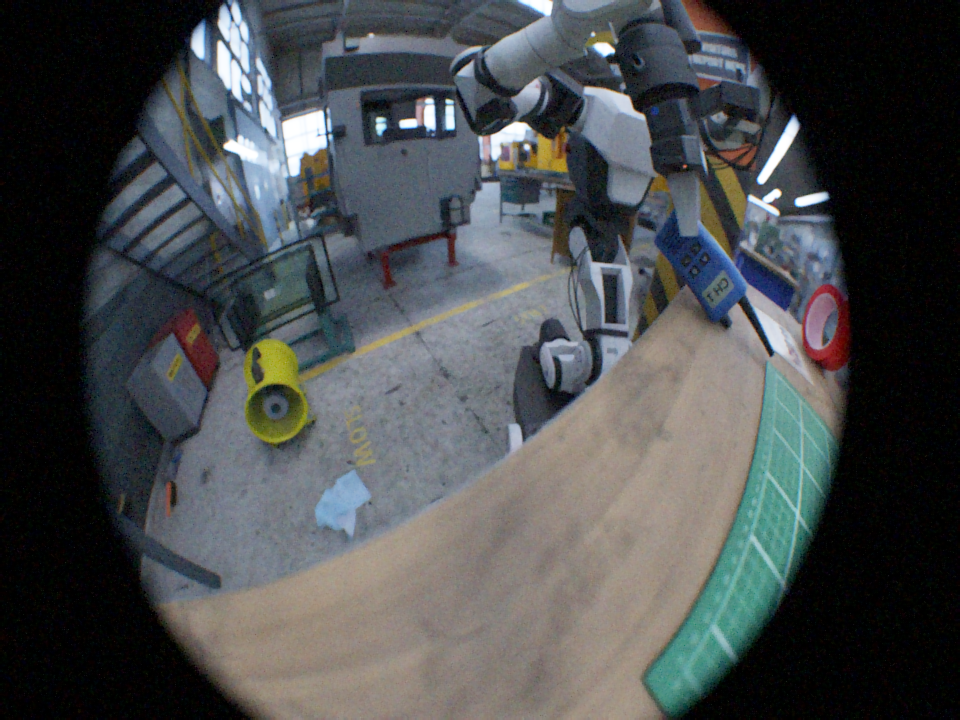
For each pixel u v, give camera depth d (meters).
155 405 0.744
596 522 0.077
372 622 0.054
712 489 0.070
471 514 0.086
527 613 0.057
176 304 1.421
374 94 1.978
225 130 1.994
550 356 1.033
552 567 0.068
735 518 0.054
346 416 1.253
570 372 0.762
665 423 0.105
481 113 0.282
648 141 0.363
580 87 0.361
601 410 0.118
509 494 0.091
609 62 0.141
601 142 0.403
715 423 0.096
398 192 1.929
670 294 0.961
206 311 2.080
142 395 0.648
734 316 0.185
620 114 0.338
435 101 2.270
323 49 0.806
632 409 0.115
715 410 0.103
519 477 0.097
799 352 0.119
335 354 1.614
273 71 6.259
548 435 0.111
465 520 0.085
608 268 0.629
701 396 0.113
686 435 0.096
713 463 0.080
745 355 0.134
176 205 0.829
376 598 0.061
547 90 0.344
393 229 2.080
